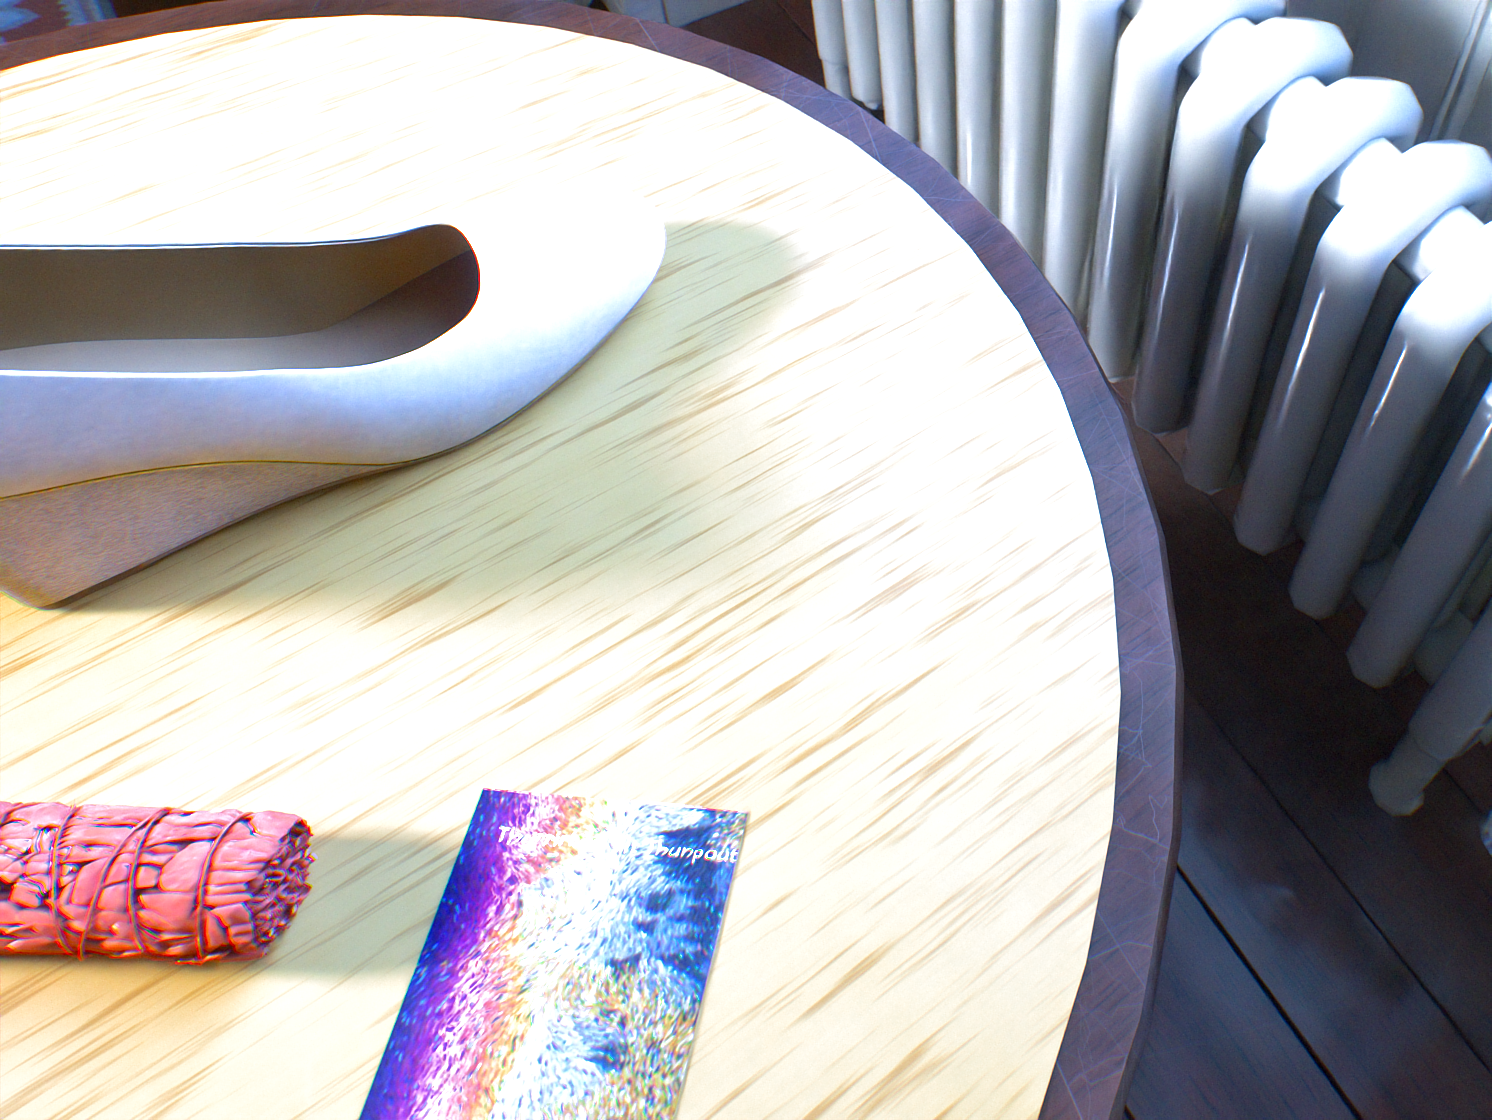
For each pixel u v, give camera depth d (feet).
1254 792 3.219
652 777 1.292
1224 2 2.645
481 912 1.200
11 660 1.299
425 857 1.225
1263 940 3.009
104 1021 1.119
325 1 1.944
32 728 1.261
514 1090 1.117
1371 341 2.705
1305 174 2.436
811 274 1.711
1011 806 1.310
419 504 1.449
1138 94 2.695
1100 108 2.965
